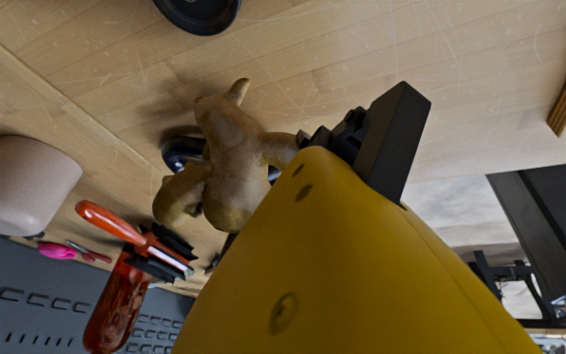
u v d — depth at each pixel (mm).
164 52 171
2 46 177
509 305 4941
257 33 156
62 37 167
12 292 525
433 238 54
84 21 158
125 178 306
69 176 276
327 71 174
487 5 136
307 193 57
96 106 214
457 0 135
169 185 166
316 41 158
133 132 238
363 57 164
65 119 230
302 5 142
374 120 86
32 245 565
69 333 609
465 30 147
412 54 160
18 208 229
